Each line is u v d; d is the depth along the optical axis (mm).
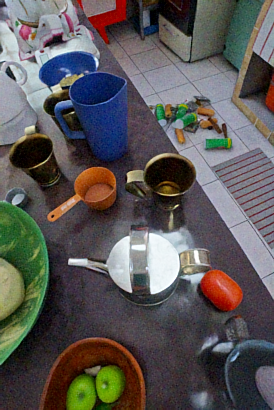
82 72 773
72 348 372
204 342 410
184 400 375
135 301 418
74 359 389
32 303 444
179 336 418
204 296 447
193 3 1752
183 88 2013
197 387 381
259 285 448
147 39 2432
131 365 370
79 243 514
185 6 1798
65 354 370
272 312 423
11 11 855
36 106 738
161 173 524
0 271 446
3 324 442
